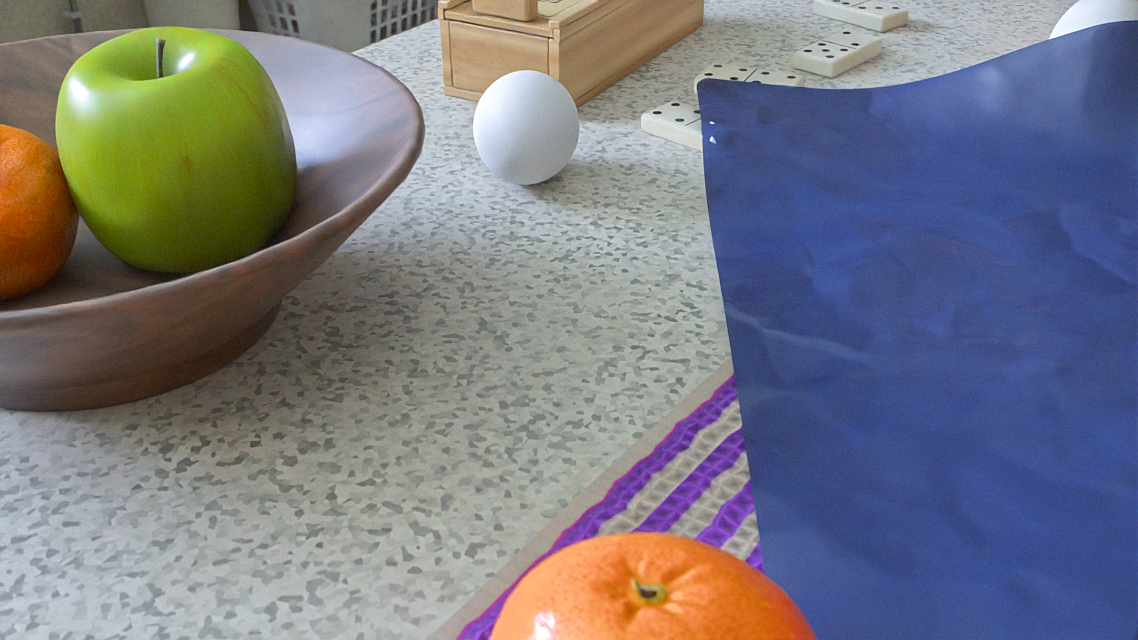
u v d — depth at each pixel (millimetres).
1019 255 441
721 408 365
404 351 399
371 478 343
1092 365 380
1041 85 539
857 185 497
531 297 427
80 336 311
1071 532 314
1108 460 339
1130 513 320
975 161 518
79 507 334
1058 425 354
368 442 357
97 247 437
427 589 305
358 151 421
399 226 475
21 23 2417
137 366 355
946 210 474
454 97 591
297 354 398
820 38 659
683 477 337
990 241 450
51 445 358
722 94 554
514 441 357
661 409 370
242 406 373
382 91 430
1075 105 531
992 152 524
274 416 369
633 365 390
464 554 316
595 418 366
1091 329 398
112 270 423
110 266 425
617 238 464
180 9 2476
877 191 492
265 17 2665
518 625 227
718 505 327
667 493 331
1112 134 523
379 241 465
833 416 358
